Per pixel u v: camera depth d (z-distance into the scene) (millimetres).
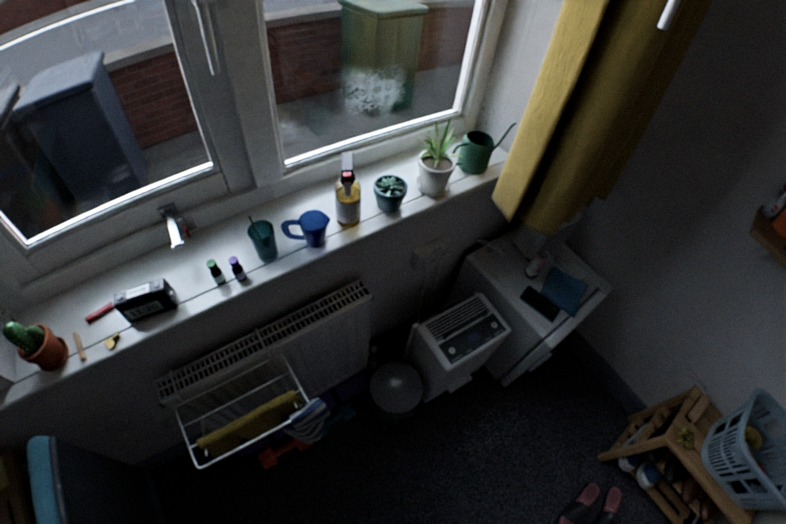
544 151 688
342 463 1249
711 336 967
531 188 806
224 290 682
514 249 1356
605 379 1482
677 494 1138
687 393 1064
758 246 750
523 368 1273
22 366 509
